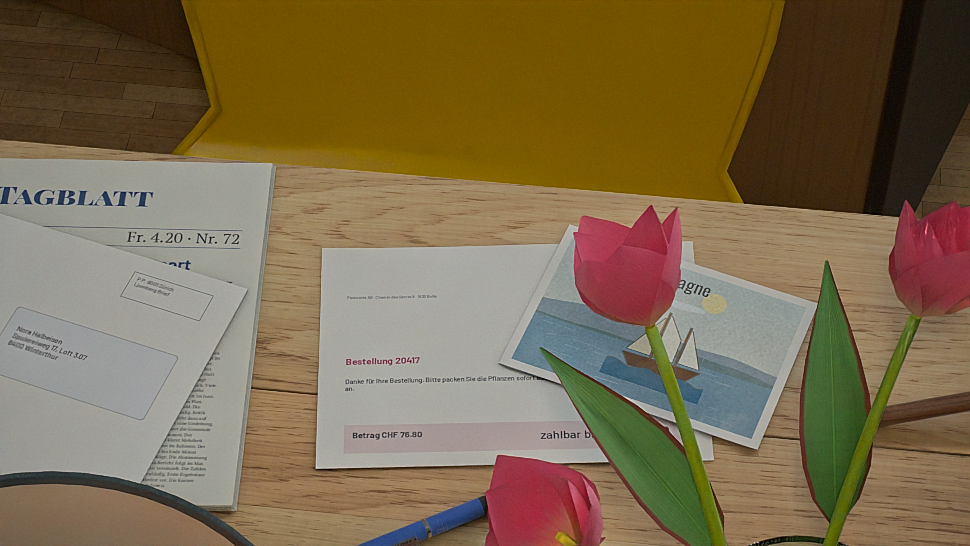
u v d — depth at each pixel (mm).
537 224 1312
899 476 1206
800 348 1257
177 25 2345
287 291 1284
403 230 1310
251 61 1656
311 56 1656
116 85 2380
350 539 1186
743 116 1601
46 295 1275
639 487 916
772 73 1988
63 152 1348
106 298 1273
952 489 1201
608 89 1634
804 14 1917
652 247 880
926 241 857
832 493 937
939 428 1224
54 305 1270
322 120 1682
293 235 1309
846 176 2042
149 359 1247
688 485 924
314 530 1189
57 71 2393
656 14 1579
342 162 1690
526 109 1661
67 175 1330
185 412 1228
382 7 1627
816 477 933
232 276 1285
